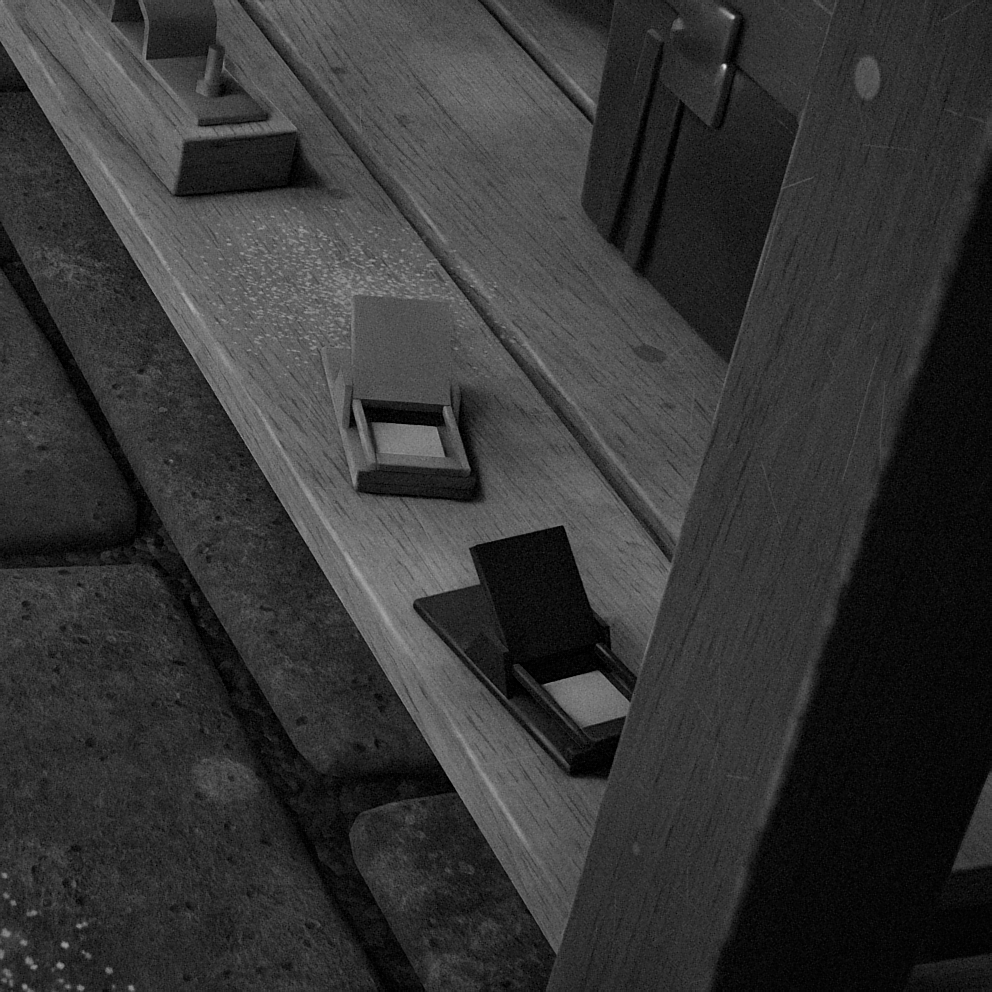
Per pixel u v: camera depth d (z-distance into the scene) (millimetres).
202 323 1178
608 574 1067
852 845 795
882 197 706
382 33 1452
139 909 1180
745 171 1181
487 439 1135
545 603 998
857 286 719
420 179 1320
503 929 1204
